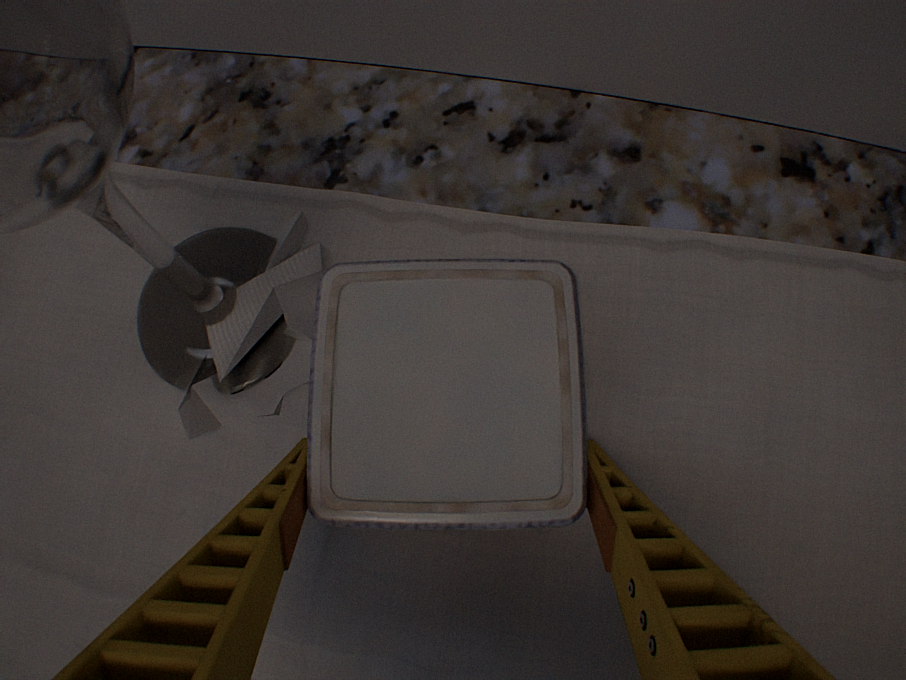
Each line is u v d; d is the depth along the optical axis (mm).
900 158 223
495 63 228
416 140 231
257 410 199
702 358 204
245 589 115
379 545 189
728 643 110
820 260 212
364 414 163
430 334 169
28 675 181
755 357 203
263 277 207
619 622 179
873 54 184
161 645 99
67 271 220
